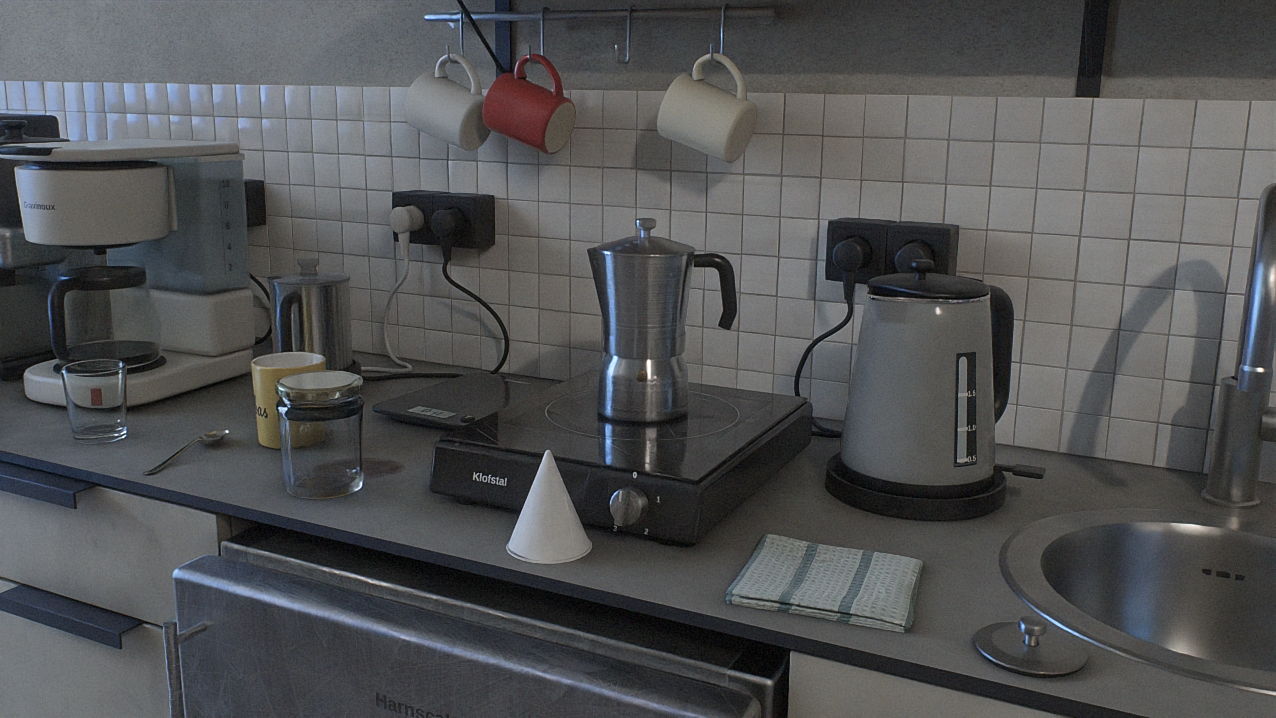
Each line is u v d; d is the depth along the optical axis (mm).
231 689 1081
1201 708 779
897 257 1287
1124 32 1218
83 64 1940
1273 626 1082
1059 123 1257
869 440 1136
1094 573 1108
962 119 1303
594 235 1549
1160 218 1230
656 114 1473
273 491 1168
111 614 1256
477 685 940
